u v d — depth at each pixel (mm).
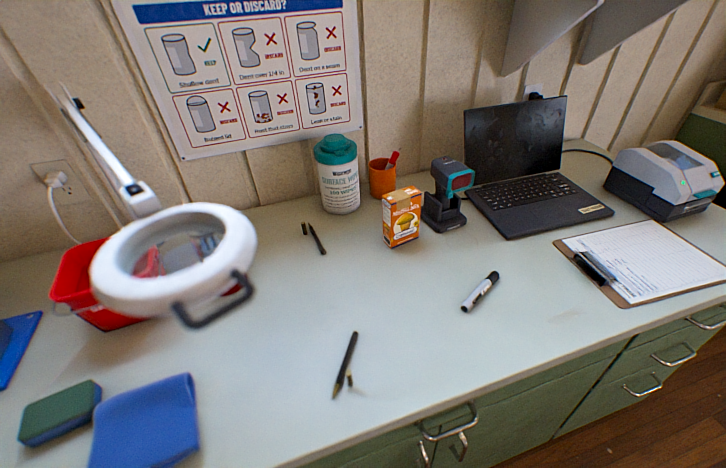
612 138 1433
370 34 873
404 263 841
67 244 948
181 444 528
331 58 870
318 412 581
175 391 582
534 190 1029
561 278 787
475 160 1011
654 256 823
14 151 783
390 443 698
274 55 824
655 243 857
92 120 793
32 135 775
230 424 571
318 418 573
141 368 653
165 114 826
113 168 523
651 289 748
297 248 896
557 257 839
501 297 752
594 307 723
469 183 847
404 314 727
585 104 1252
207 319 357
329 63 876
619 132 1404
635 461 1261
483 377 617
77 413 562
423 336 685
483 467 1129
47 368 661
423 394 598
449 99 1059
